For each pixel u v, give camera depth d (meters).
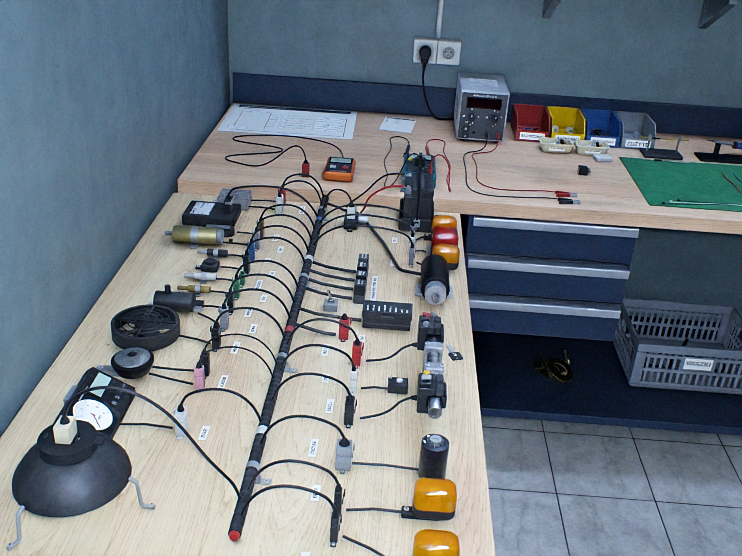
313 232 1.917
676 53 2.720
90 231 1.637
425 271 1.727
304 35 2.752
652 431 2.817
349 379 1.461
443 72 2.786
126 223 1.854
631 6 2.658
